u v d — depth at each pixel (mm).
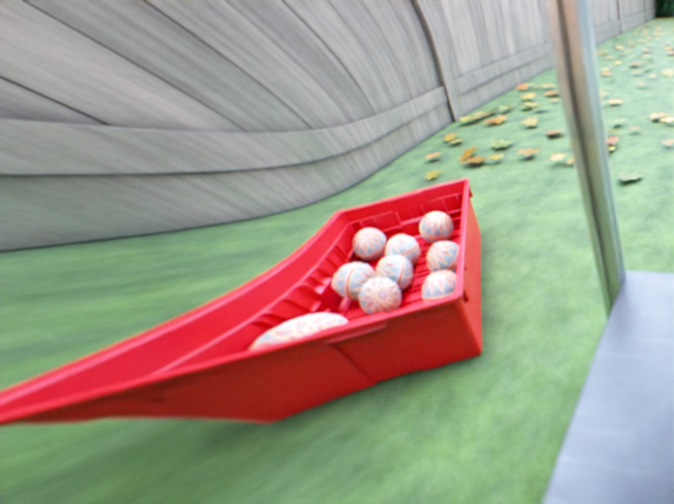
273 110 1344
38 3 1192
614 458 350
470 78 2308
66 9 1205
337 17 1528
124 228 1181
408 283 842
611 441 364
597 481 332
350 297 792
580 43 365
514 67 2837
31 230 1140
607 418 384
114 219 1176
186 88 1256
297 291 740
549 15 351
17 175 1136
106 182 1173
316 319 663
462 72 2247
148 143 1195
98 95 1193
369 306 728
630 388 411
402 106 1760
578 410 393
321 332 577
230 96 1295
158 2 1273
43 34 1184
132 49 1230
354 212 956
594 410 392
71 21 1203
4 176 1131
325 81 1459
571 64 386
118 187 1179
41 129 1143
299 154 1357
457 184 1044
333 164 1452
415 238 1048
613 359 444
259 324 673
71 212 1155
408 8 1793
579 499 318
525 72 3035
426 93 1944
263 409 629
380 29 1657
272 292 708
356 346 624
